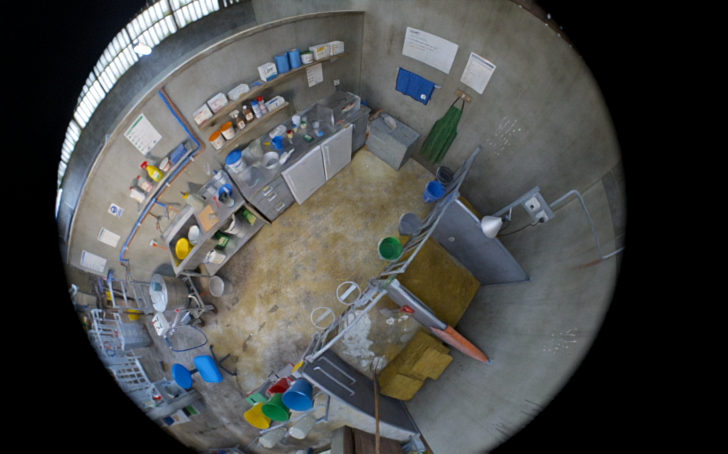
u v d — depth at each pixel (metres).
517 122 1.098
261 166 1.807
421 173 2.822
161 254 1.495
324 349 1.063
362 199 2.629
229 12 1.564
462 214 1.550
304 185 2.289
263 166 1.703
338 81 2.076
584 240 0.450
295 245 2.360
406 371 1.368
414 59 1.526
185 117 0.999
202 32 1.558
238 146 1.745
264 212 2.065
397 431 1.019
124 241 0.873
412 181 2.755
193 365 1.400
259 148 1.922
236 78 1.140
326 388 0.890
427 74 1.584
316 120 2.002
